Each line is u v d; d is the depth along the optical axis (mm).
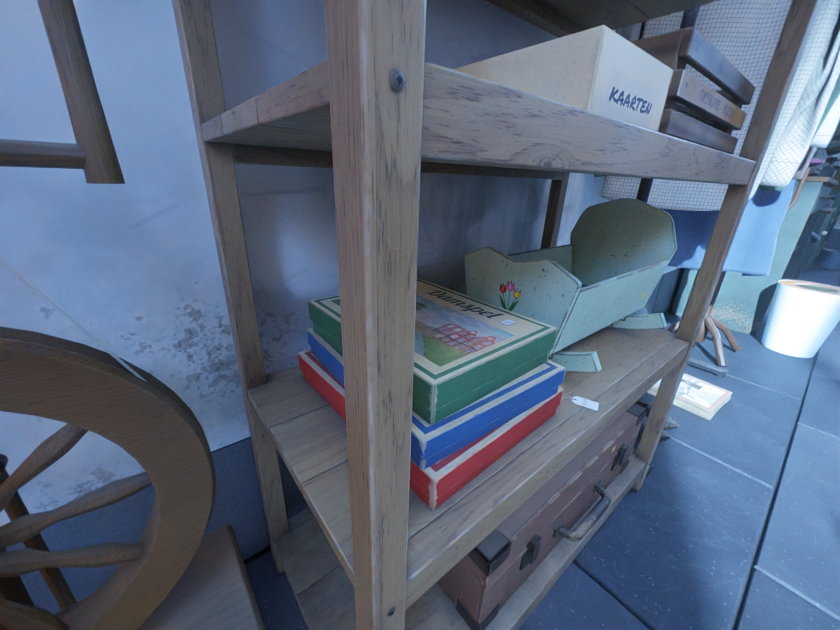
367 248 158
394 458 216
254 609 388
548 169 248
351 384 202
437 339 401
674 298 2227
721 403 1252
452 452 354
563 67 297
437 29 611
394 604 273
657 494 897
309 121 217
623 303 659
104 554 287
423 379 322
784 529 816
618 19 709
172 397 295
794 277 2949
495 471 393
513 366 398
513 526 513
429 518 335
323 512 337
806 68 804
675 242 704
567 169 247
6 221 367
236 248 455
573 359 556
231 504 645
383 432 202
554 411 486
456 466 341
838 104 900
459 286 861
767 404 1293
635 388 566
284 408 484
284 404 493
